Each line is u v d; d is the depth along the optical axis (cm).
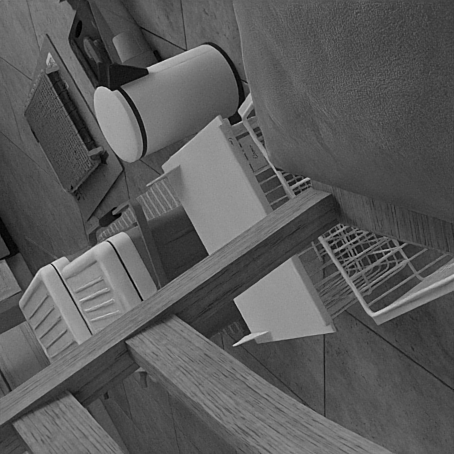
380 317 118.5
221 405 55.8
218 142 133.5
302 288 129.7
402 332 156.4
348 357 178.6
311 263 173.7
